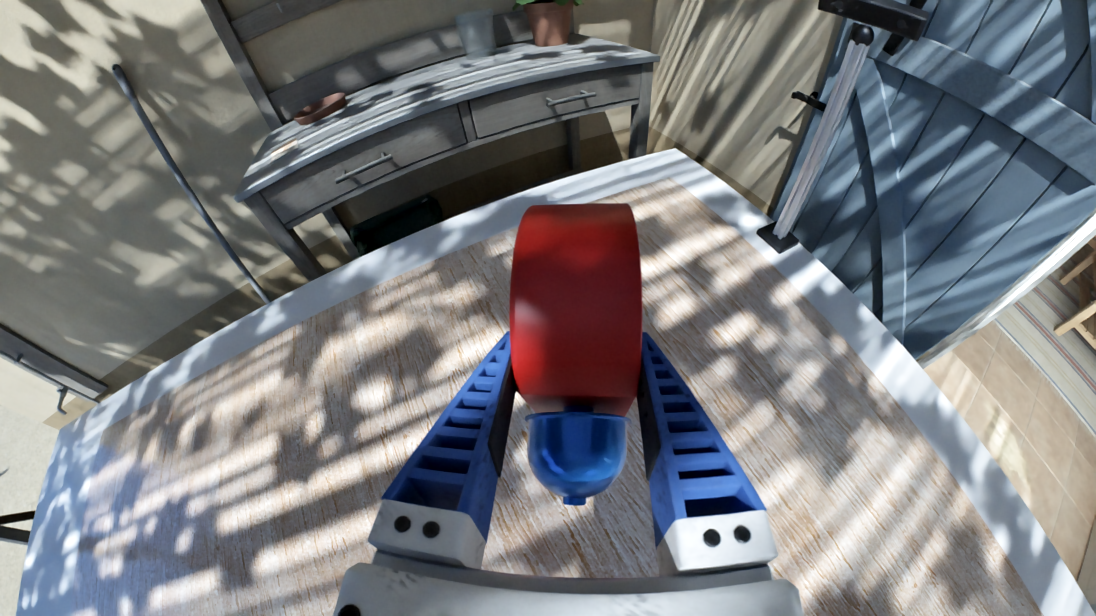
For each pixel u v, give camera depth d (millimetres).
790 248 504
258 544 294
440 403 403
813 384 365
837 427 328
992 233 417
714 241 526
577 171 1488
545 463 126
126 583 231
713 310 447
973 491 236
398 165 715
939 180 497
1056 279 1106
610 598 55
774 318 429
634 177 651
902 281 668
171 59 508
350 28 735
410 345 457
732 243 521
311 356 461
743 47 850
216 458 362
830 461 306
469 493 79
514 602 54
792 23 662
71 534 255
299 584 270
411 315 489
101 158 525
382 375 432
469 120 720
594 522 310
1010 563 171
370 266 567
